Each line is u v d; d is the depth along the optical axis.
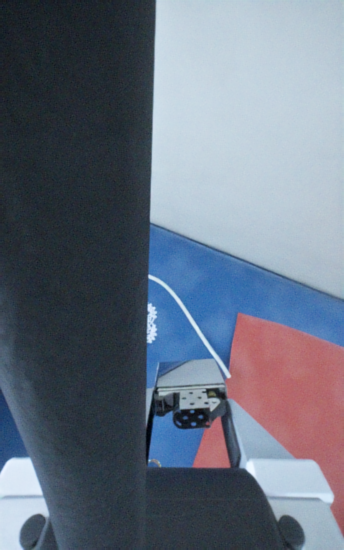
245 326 0.392
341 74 0.146
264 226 0.319
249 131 0.202
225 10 0.140
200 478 0.058
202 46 0.160
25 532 0.059
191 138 0.233
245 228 0.341
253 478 0.058
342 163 0.196
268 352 0.385
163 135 0.243
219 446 0.349
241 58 0.157
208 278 0.412
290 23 0.134
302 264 0.370
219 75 0.172
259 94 0.173
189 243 0.428
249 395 0.368
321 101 0.162
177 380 0.133
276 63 0.153
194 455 0.346
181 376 0.137
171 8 0.149
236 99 0.182
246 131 0.203
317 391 0.373
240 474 0.060
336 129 0.174
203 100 0.193
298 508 0.066
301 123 0.180
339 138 0.179
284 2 0.128
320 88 0.156
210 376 0.134
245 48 0.152
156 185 0.330
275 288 0.412
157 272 0.411
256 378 0.375
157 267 0.413
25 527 0.060
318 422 0.363
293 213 0.273
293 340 0.390
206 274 0.413
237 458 0.099
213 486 0.055
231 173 0.254
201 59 0.167
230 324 0.394
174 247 0.423
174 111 0.213
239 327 0.390
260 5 0.133
